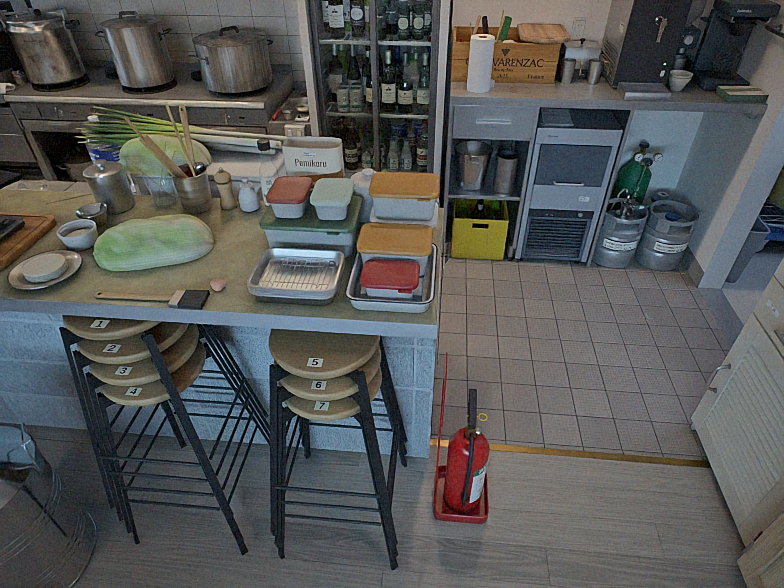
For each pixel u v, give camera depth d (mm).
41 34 2743
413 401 1769
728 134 2564
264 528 1766
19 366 1863
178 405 1307
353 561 1679
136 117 1619
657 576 1638
